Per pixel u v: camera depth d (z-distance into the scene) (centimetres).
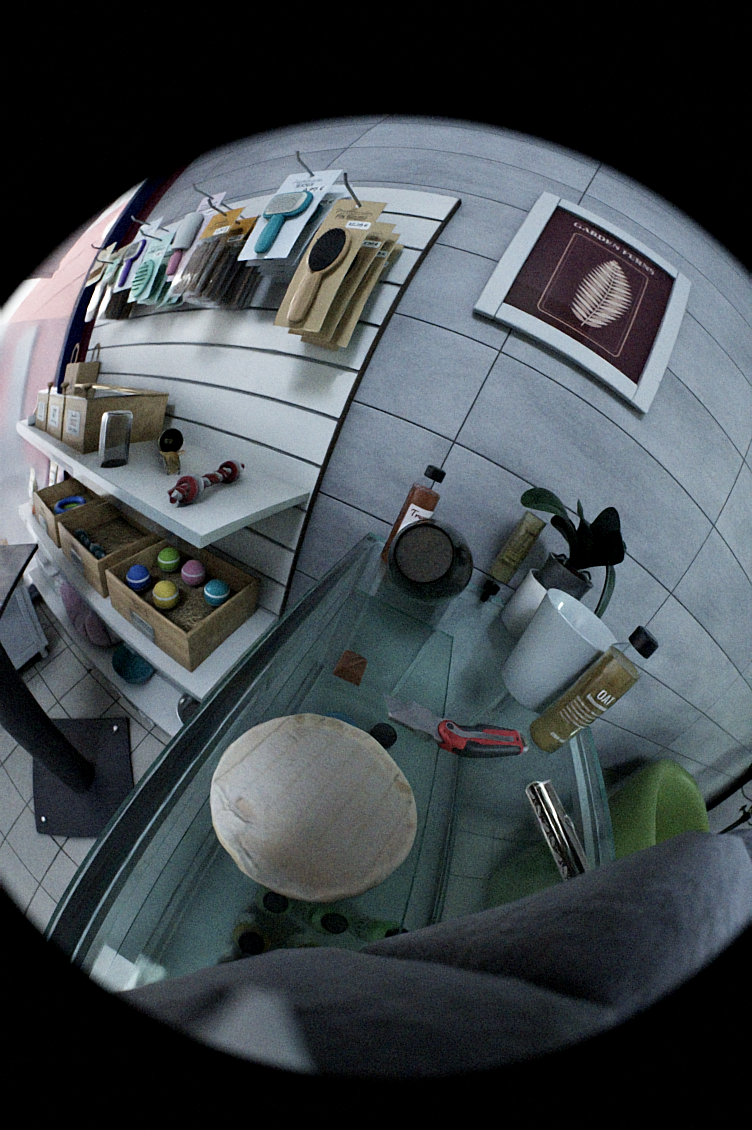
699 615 48.1
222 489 42.7
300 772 16.3
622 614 54.6
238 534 65.3
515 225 20.5
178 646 47.8
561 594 36.3
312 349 42.1
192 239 17.7
